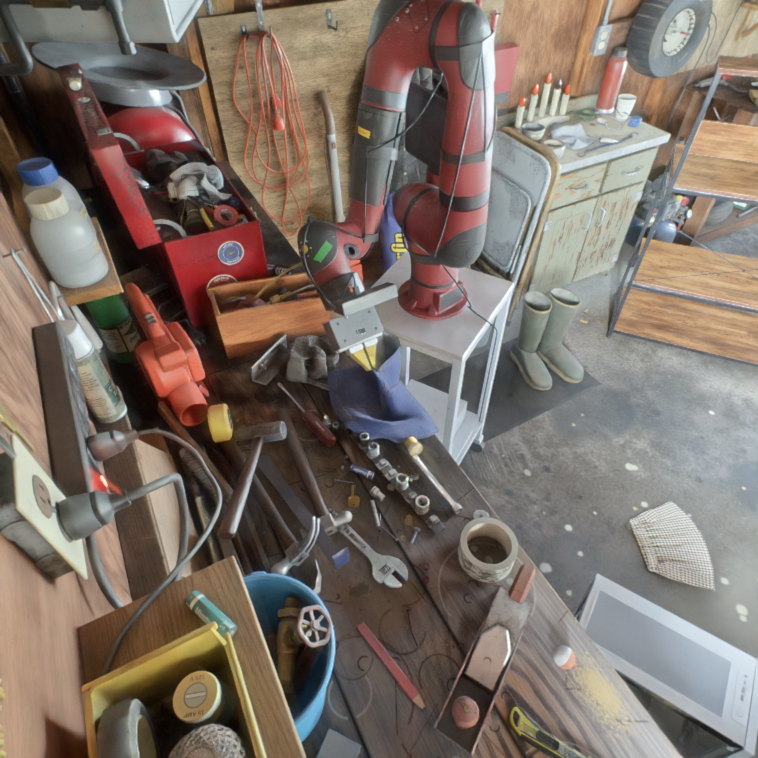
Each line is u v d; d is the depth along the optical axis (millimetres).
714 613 1827
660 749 771
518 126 2540
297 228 2409
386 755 764
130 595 666
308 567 949
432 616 892
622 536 2015
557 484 2169
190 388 1134
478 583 929
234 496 963
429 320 1545
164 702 394
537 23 2451
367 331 1128
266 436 1092
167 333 1143
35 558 412
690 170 2257
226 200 1365
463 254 1213
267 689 419
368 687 821
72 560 426
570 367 2532
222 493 1017
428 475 1067
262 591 747
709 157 2337
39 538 401
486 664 811
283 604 768
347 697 812
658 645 1353
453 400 1573
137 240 1169
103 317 1195
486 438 2323
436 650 856
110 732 330
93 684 355
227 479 1055
